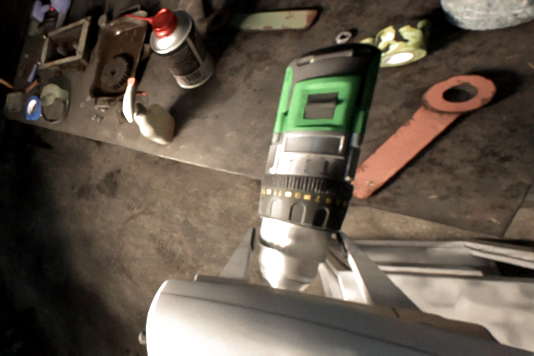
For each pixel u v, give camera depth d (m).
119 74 0.798
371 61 0.170
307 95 0.185
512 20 0.331
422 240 0.783
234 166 0.558
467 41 0.364
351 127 0.169
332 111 0.174
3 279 2.723
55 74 1.081
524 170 0.321
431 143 0.375
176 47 0.494
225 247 1.253
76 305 1.917
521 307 0.335
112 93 0.841
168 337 0.057
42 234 2.330
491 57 0.348
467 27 0.358
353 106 0.168
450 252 0.722
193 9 0.641
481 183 0.342
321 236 0.179
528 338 0.329
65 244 2.090
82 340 1.832
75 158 2.135
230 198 1.264
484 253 0.648
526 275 0.710
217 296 0.057
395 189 0.394
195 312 0.055
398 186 0.392
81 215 1.999
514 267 0.724
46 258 2.244
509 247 0.582
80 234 1.981
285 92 0.206
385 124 0.409
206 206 1.340
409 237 0.861
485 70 0.350
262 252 0.207
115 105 0.784
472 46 0.360
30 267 2.399
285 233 0.189
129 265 1.630
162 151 0.687
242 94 0.564
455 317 0.368
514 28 0.339
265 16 0.541
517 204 0.322
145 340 0.141
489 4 0.323
